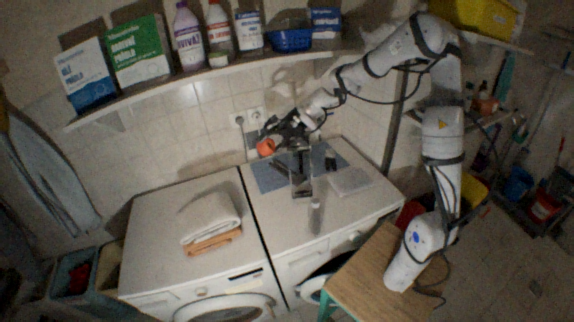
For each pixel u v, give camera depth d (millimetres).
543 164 1307
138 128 791
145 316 1125
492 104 704
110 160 803
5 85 379
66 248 920
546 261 962
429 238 369
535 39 1022
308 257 731
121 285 558
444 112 320
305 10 766
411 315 484
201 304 670
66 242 899
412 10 515
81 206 740
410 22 292
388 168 945
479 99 708
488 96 748
